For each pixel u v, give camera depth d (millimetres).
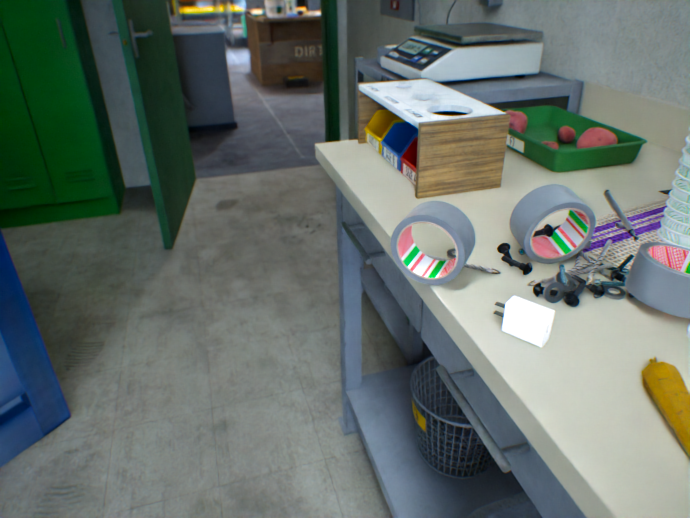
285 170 3676
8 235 2856
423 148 899
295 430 1628
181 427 1647
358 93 1180
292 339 2023
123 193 3319
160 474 1496
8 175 2785
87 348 1997
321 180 3495
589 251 758
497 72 1430
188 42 4203
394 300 2035
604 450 455
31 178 2824
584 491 434
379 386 1554
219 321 2133
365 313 2164
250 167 3749
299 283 2375
